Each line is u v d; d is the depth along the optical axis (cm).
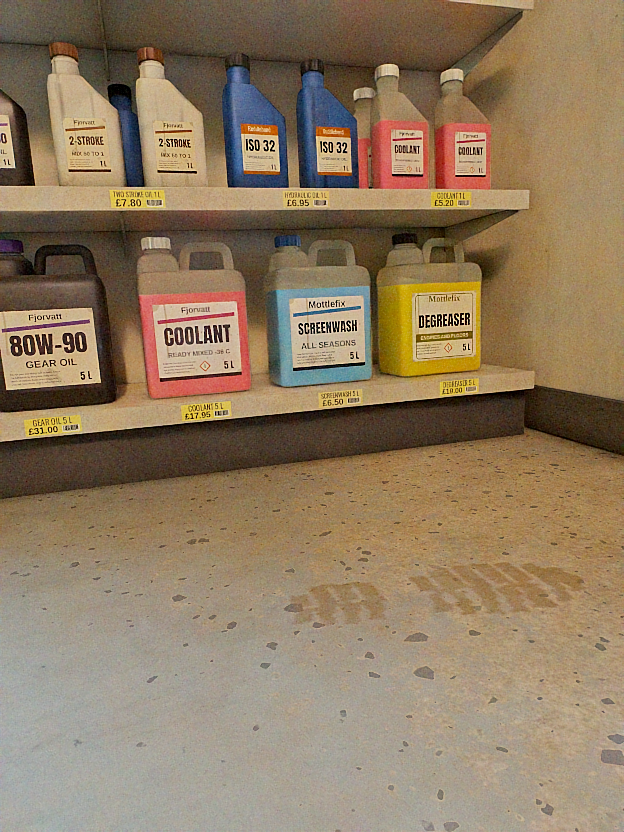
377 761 37.9
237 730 41.4
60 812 35.2
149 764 38.6
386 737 40.0
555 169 114.7
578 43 105.9
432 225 142.3
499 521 77.3
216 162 129.2
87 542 77.0
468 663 47.6
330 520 80.7
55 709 44.5
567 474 95.9
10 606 60.9
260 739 40.4
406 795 35.2
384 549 70.4
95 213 102.6
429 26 116.2
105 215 105.2
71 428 95.9
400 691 44.6
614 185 101.3
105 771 38.2
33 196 91.3
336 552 70.2
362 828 33.2
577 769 36.5
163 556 71.5
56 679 48.2
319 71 106.0
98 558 71.8
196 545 74.3
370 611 56.4
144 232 127.4
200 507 88.6
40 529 82.6
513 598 57.5
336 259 140.6
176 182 101.0
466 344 121.3
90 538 78.4
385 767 37.4
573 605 55.7
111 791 36.6
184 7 104.4
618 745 38.3
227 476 104.3
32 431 94.3
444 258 148.5
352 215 119.7
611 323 105.0
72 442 99.2
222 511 86.4
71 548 75.3
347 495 90.8
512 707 42.3
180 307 103.5
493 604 56.6
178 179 101.0
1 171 93.4
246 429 107.4
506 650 49.1
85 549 74.8
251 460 108.7
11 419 93.1
